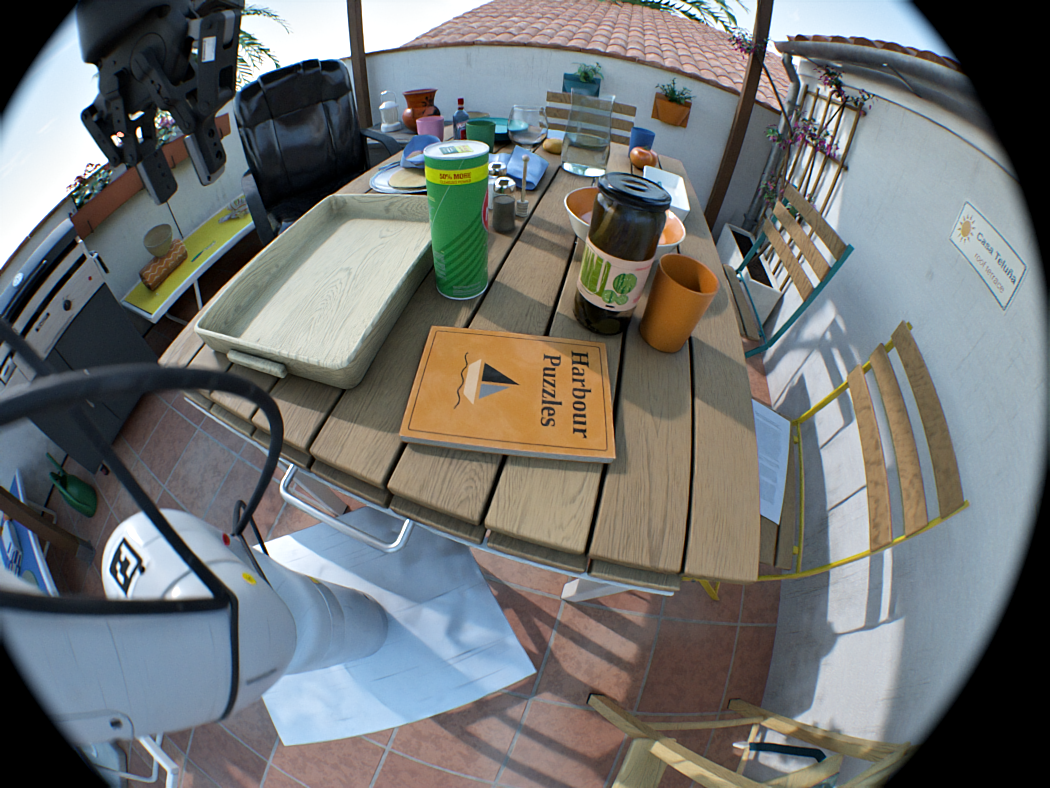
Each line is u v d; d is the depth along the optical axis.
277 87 0.856
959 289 0.257
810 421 0.928
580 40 2.536
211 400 0.343
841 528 0.612
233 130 1.521
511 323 0.404
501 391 0.332
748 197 1.574
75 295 0.600
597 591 0.574
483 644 0.336
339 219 0.557
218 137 0.129
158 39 0.051
